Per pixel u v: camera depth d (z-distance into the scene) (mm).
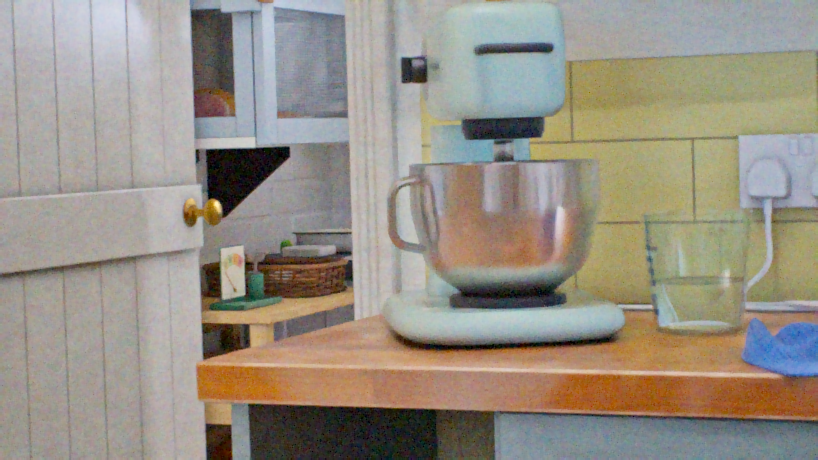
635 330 1962
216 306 3627
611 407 1645
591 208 1875
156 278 3405
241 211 4261
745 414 1600
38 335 3066
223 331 4156
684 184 2211
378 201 2349
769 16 2168
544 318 1832
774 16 2165
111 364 3266
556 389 1664
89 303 3204
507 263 1843
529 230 1834
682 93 2205
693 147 2204
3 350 2978
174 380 3461
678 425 1654
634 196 2235
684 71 2202
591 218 1881
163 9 3433
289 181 4505
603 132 2244
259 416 1862
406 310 1907
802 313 2085
